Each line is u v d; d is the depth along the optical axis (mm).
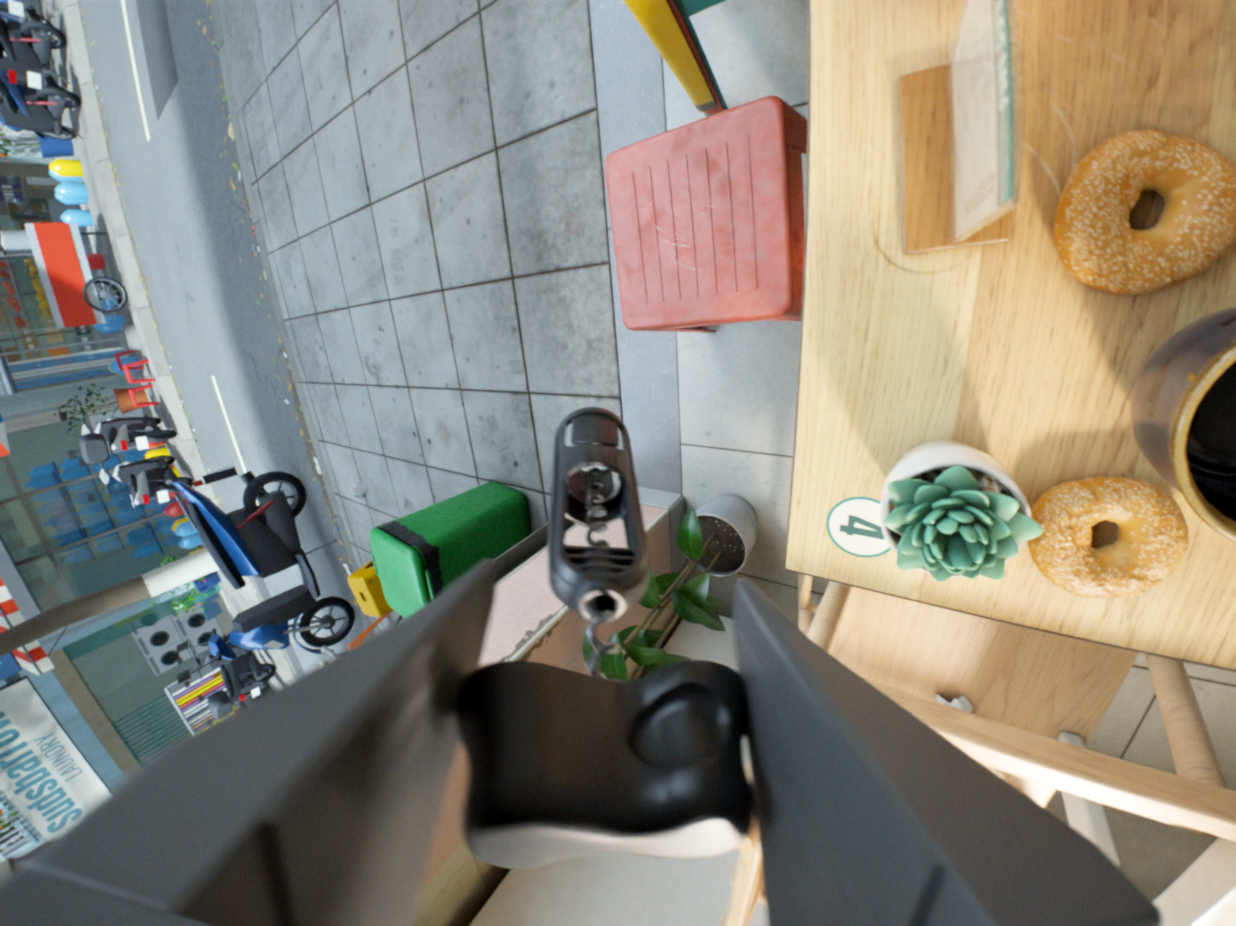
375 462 2362
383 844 58
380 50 1413
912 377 291
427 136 1414
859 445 324
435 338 1721
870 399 310
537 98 1147
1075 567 245
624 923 612
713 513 1062
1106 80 189
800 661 72
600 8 976
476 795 68
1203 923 212
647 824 69
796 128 541
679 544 963
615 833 68
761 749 82
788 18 789
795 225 555
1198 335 170
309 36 1606
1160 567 218
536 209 1265
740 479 1171
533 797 66
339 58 1544
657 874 676
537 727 77
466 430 1792
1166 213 185
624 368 1268
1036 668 444
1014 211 232
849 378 314
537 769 70
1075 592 250
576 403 1412
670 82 951
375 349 2001
